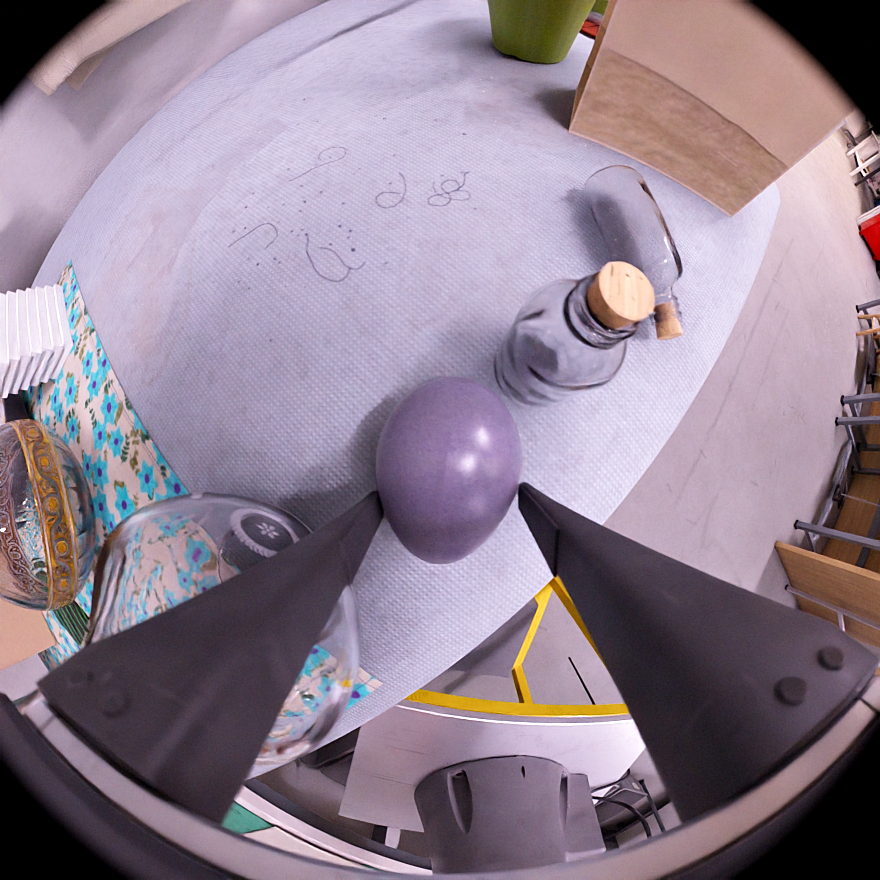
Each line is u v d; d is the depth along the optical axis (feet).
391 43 0.562
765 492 3.221
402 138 0.554
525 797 0.772
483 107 0.545
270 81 0.583
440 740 1.007
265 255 0.567
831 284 3.041
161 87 0.584
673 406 0.527
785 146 0.223
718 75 0.193
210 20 0.426
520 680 2.708
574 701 3.364
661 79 0.282
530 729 0.987
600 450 0.530
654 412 0.526
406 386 0.549
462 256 0.545
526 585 0.542
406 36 0.560
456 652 0.549
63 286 0.617
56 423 0.607
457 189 0.544
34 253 0.632
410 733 1.014
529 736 0.986
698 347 0.520
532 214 0.538
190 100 0.606
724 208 0.495
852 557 2.292
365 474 0.551
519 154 0.540
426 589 0.544
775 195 0.495
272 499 0.561
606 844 2.827
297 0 0.562
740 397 3.270
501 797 0.784
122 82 0.413
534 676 3.406
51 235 0.667
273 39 0.593
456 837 0.639
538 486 0.536
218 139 0.586
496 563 0.538
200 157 0.588
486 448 0.356
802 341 3.157
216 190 0.580
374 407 0.551
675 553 3.319
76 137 0.444
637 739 0.952
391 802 1.016
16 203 0.387
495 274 0.542
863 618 1.287
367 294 0.554
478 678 3.446
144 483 0.577
